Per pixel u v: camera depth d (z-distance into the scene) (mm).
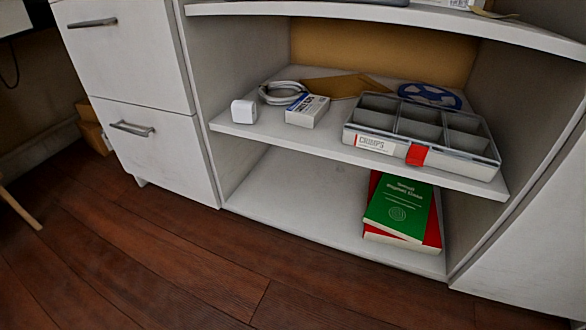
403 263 525
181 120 511
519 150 338
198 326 516
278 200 691
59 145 1097
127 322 512
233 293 582
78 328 486
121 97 558
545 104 287
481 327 479
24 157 946
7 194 640
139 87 505
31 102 935
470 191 364
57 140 1082
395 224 555
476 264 409
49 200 827
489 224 380
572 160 239
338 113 552
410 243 538
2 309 488
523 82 355
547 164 274
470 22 240
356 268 630
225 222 761
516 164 340
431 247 522
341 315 535
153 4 362
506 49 432
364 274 615
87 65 542
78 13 444
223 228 743
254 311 547
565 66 249
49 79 985
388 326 508
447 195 632
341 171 786
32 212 774
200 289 589
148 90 498
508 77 412
